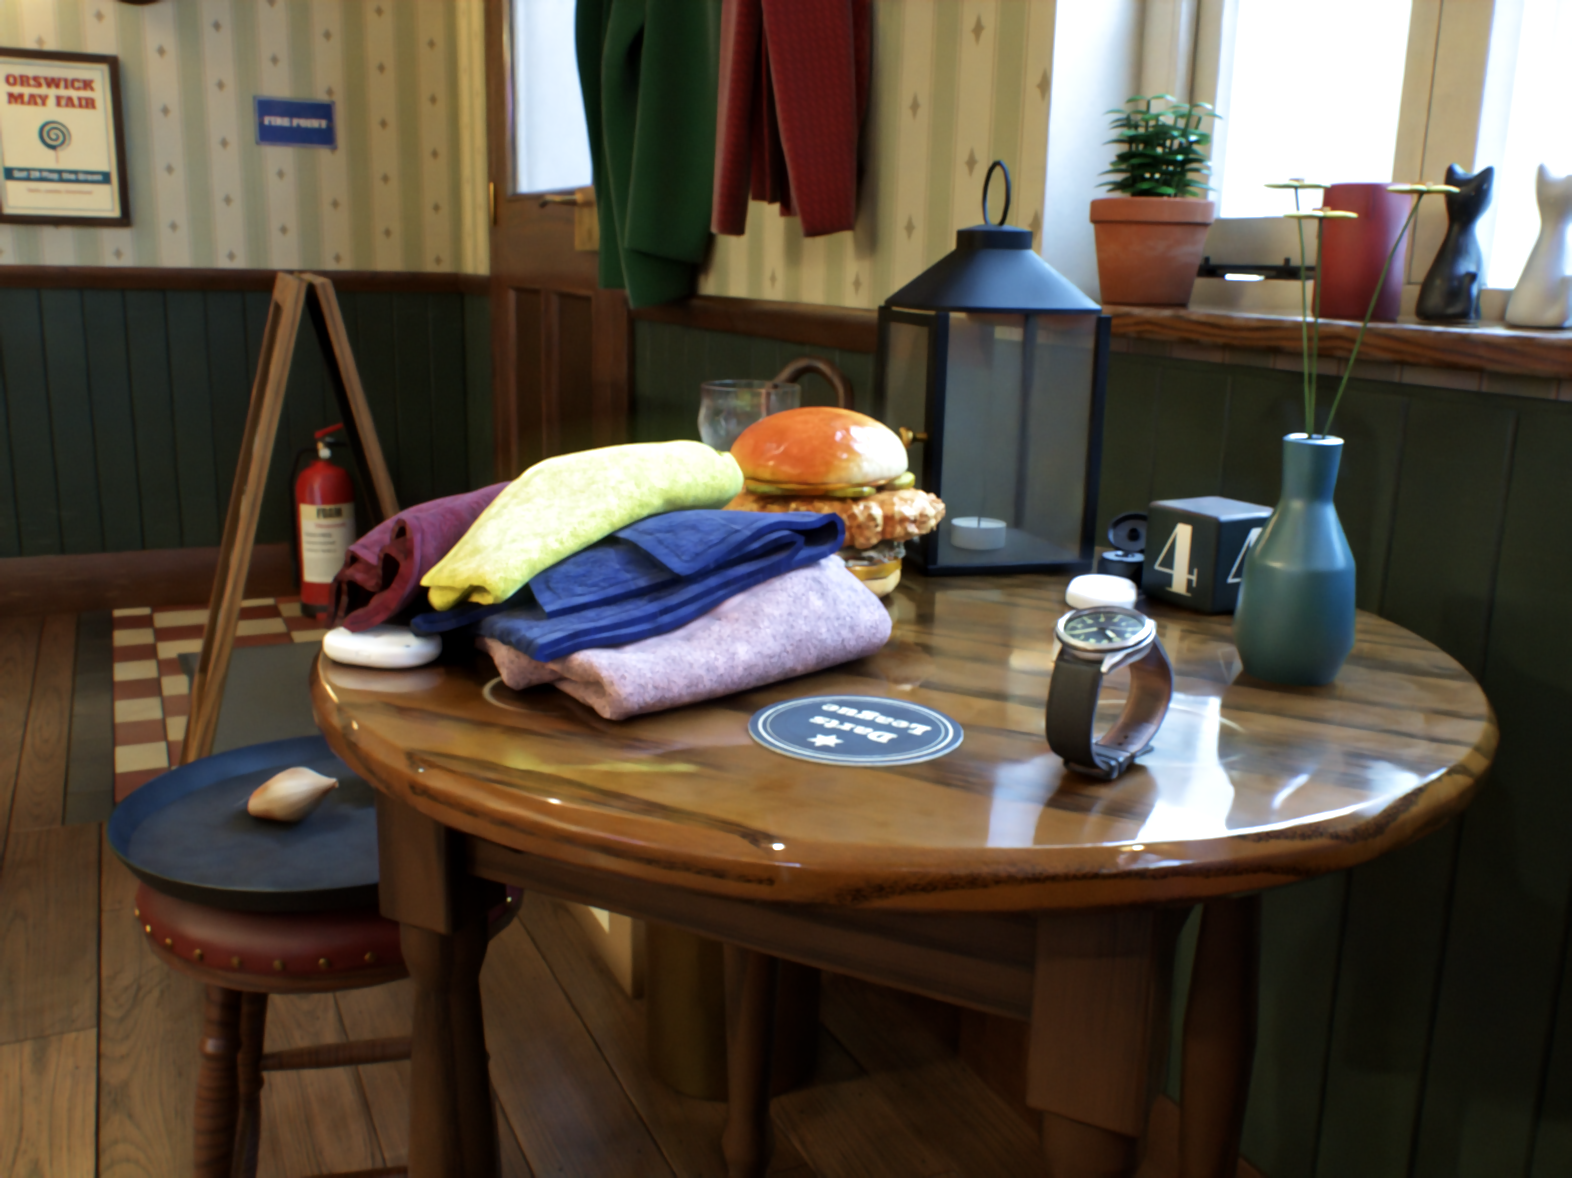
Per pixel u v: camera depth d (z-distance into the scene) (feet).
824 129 5.661
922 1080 5.490
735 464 2.473
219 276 11.973
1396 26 4.064
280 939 3.490
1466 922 3.476
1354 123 4.225
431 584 2.280
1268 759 1.962
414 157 12.490
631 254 7.452
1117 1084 1.859
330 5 11.949
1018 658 2.433
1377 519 3.633
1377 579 3.647
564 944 6.497
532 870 2.309
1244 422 4.038
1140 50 4.850
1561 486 3.160
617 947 6.154
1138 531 3.031
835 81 5.644
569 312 9.891
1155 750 1.987
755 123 6.068
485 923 2.459
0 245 11.313
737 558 2.241
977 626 2.640
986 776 1.871
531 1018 5.863
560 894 2.291
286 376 6.275
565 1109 5.247
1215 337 3.791
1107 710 2.161
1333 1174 3.940
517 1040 5.698
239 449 12.394
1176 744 2.015
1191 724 2.104
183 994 5.983
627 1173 4.890
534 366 10.828
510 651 2.144
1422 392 3.492
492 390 11.928
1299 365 3.835
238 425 12.349
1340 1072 3.888
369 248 12.494
